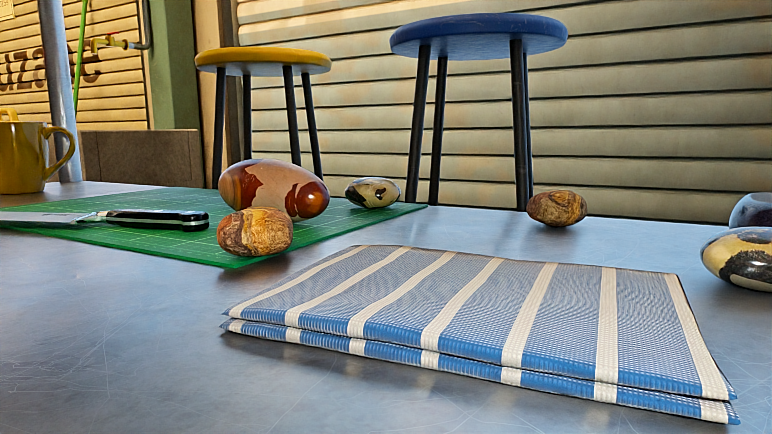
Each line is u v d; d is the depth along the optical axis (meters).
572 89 1.522
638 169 1.465
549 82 1.551
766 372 0.183
